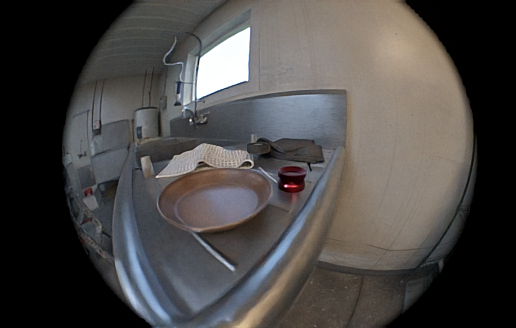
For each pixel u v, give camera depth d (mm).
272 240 102
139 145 906
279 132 600
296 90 534
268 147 341
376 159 429
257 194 173
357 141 464
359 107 426
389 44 234
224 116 778
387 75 309
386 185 414
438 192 216
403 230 353
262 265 61
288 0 375
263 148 328
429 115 224
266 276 52
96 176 698
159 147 687
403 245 339
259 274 54
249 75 664
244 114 687
